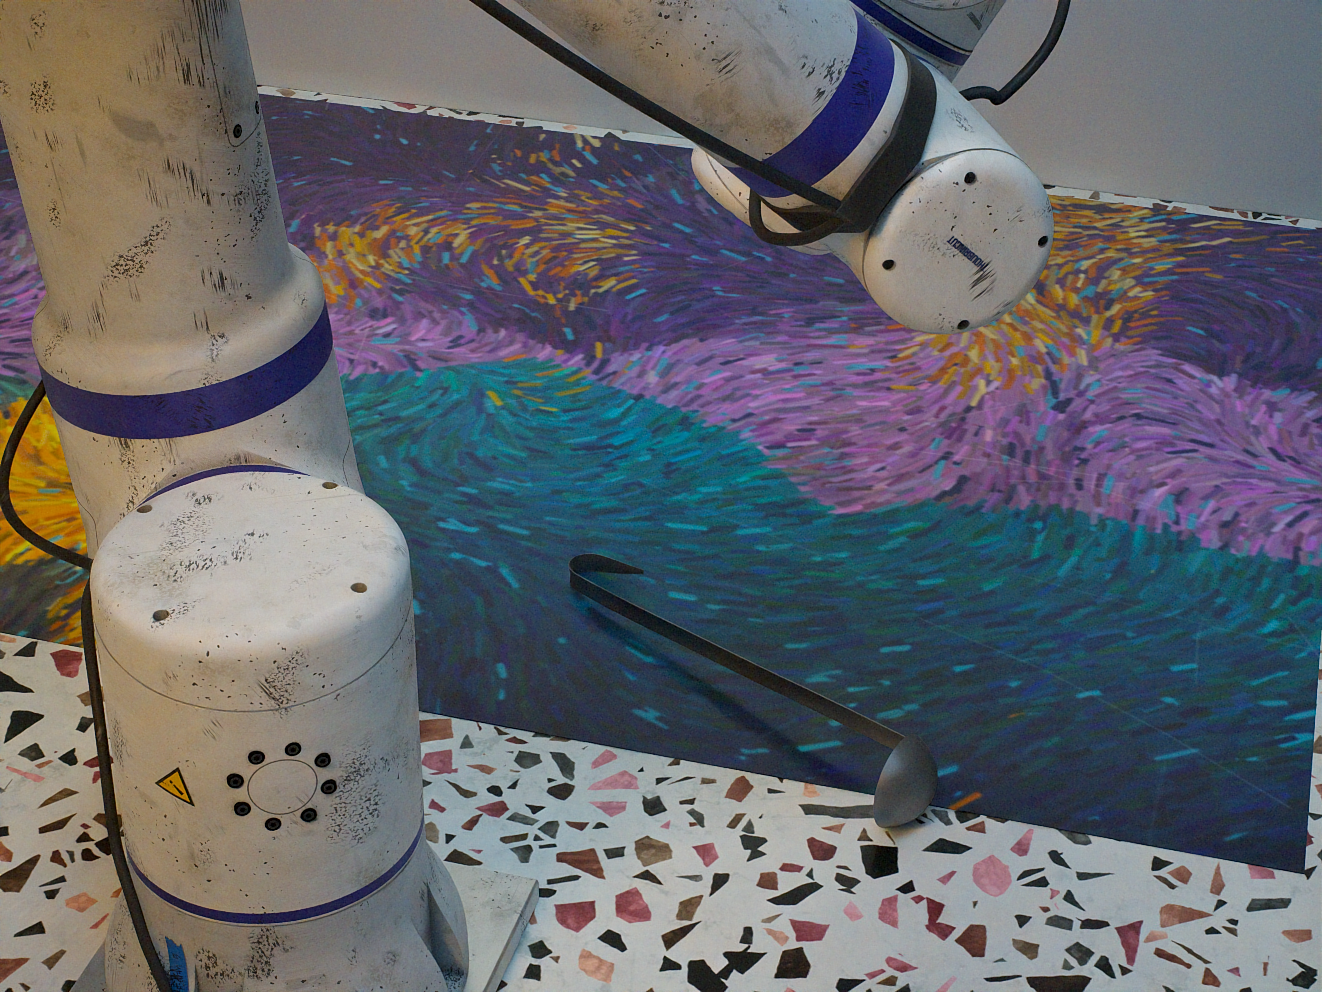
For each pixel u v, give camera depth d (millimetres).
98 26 1126
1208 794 1489
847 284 2058
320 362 1281
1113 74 2161
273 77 2398
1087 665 1601
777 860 1434
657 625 1610
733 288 2049
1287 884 1421
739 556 1705
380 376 1913
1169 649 1617
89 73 1138
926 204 1138
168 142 1168
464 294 2033
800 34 1092
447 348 1953
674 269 2077
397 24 2329
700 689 1573
